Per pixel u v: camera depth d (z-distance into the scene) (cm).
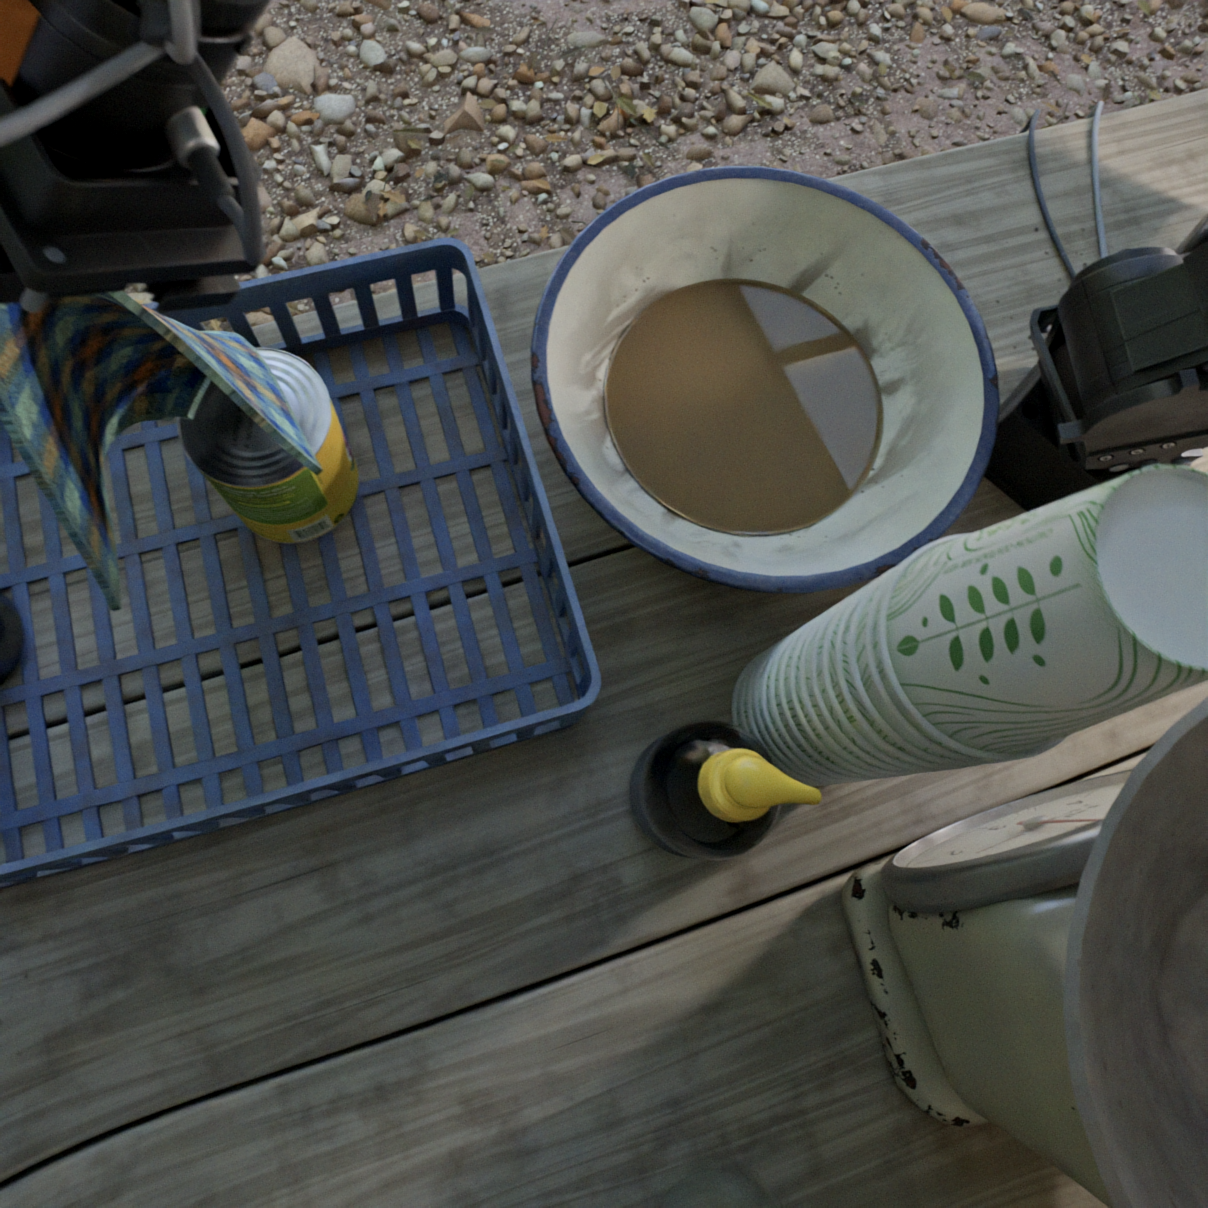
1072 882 36.7
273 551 56.5
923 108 178.1
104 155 23.6
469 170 170.8
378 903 50.6
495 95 175.8
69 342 37.8
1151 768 27.9
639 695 54.8
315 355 60.4
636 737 54.0
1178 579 23.6
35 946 49.0
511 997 49.9
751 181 56.8
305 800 49.4
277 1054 48.0
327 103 172.0
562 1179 46.7
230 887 50.5
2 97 21.7
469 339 61.7
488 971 49.8
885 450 56.6
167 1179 46.0
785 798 37.7
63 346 37.3
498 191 169.0
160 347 46.4
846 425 57.3
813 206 57.3
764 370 58.3
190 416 47.3
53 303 34.1
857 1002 50.0
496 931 50.4
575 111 174.7
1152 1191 25.5
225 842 51.2
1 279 23.8
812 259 59.0
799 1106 48.3
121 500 56.8
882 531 51.9
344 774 44.1
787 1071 48.8
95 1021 48.0
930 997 44.1
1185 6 192.4
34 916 49.5
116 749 52.2
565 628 54.0
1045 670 25.9
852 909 49.2
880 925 48.5
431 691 54.3
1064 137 69.4
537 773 53.1
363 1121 47.2
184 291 27.0
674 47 180.3
